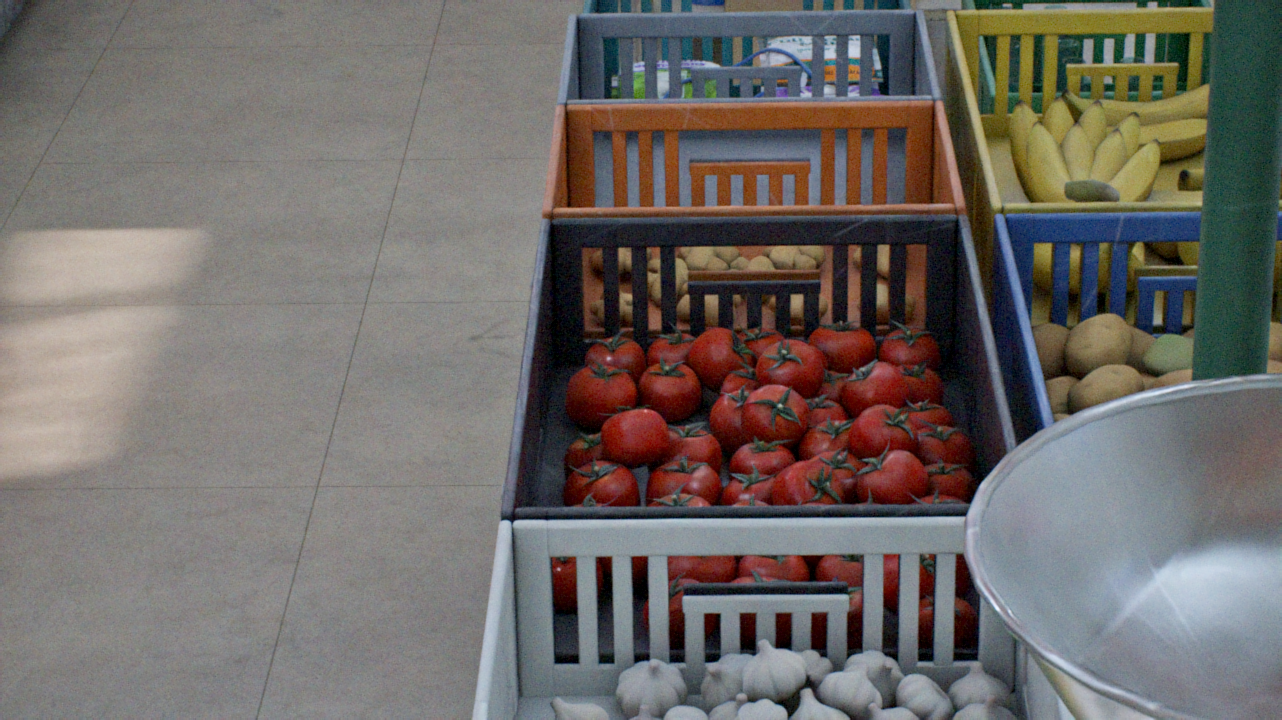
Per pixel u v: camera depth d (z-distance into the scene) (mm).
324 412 4078
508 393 4122
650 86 3057
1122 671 1038
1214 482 1105
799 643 2048
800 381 2393
